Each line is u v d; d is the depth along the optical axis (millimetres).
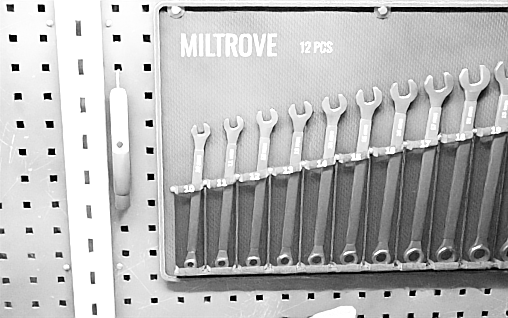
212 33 978
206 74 993
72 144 1000
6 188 1024
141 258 1073
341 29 989
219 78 997
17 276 1066
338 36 992
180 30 973
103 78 986
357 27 991
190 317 1109
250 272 1077
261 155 1027
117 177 1010
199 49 983
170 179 1036
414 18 993
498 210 1090
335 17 984
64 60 965
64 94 978
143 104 1003
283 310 1118
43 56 973
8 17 954
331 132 1024
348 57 1002
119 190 1015
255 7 971
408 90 1023
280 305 1115
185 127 1014
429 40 1004
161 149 1018
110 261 1057
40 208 1037
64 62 965
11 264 1060
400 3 979
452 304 1138
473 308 1143
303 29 986
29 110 993
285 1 976
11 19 955
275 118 1013
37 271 1066
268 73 1000
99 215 1035
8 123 996
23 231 1046
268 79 1003
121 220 1052
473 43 1010
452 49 1010
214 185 1031
